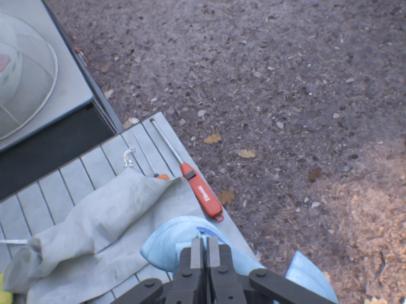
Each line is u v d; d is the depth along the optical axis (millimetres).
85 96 945
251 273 214
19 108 907
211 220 777
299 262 494
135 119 1917
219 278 213
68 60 1007
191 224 423
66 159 1071
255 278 210
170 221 444
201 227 420
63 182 874
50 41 1049
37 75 925
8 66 889
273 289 200
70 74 984
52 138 989
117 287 750
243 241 748
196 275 217
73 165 889
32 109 933
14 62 881
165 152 863
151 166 841
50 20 1086
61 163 1074
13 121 914
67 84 971
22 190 882
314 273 498
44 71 945
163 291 215
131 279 752
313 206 1581
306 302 188
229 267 221
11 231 842
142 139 888
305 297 192
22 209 866
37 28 1080
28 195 874
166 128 890
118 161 873
